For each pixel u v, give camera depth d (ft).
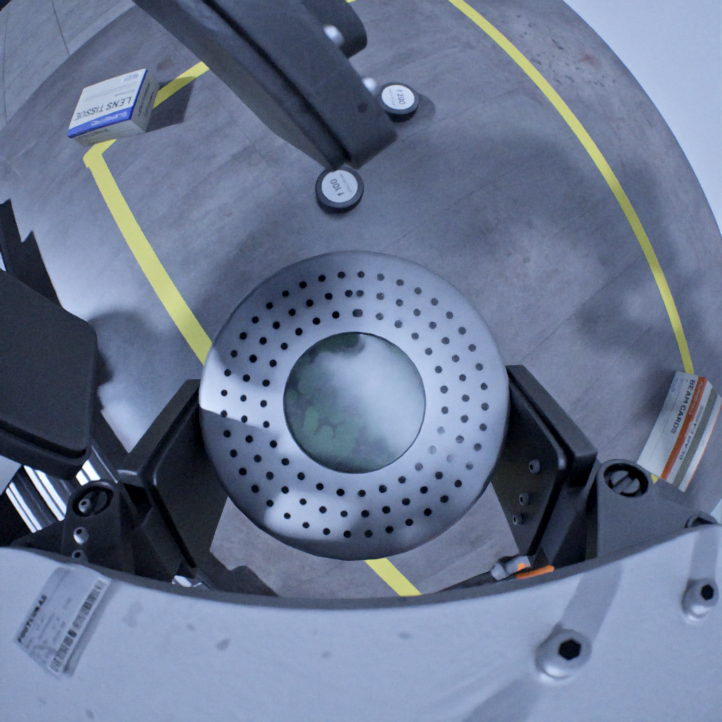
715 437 1.473
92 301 1.245
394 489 0.244
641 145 1.253
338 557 0.235
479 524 1.420
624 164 1.264
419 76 1.196
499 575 1.389
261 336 0.263
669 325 1.364
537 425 0.215
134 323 1.266
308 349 0.265
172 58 1.124
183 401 0.255
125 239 1.225
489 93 1.213
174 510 0.203
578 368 1.361
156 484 0.187
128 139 1.169
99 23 3.515
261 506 0.241
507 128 1.235
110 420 1.304
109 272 1.237
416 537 0.237
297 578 1.417
